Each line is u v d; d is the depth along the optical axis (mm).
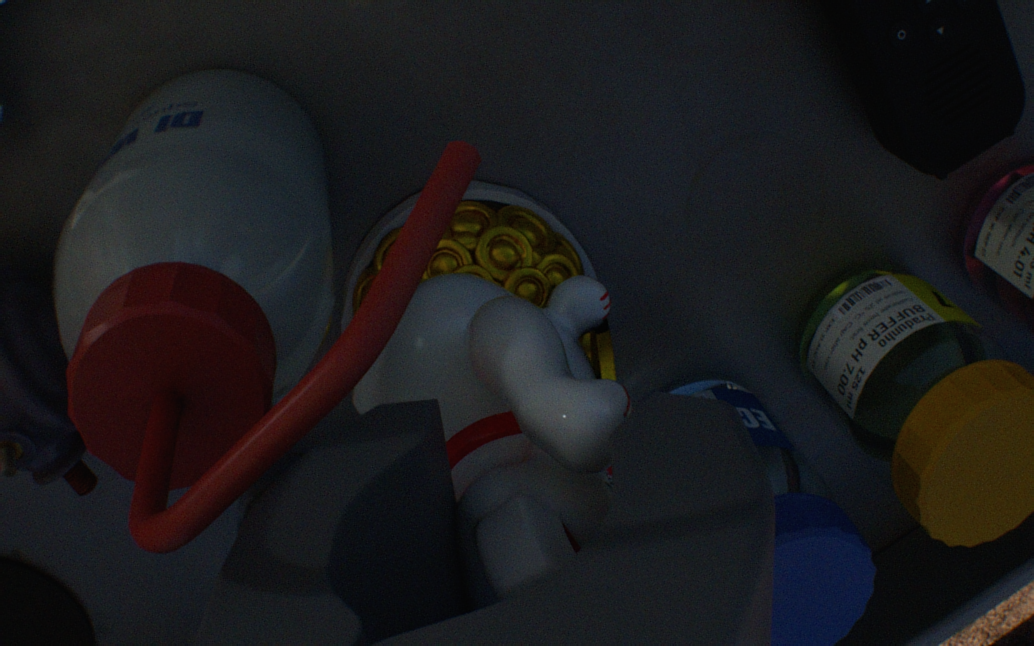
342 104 291
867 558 286
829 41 312
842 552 282
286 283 202
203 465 183
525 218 304
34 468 272
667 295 339
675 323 344
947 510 284
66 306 195
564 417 197
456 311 260
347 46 284
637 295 336
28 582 333
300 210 213
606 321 289
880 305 322
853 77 304
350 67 287
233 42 277
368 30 283
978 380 278
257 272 196
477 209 298
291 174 223
